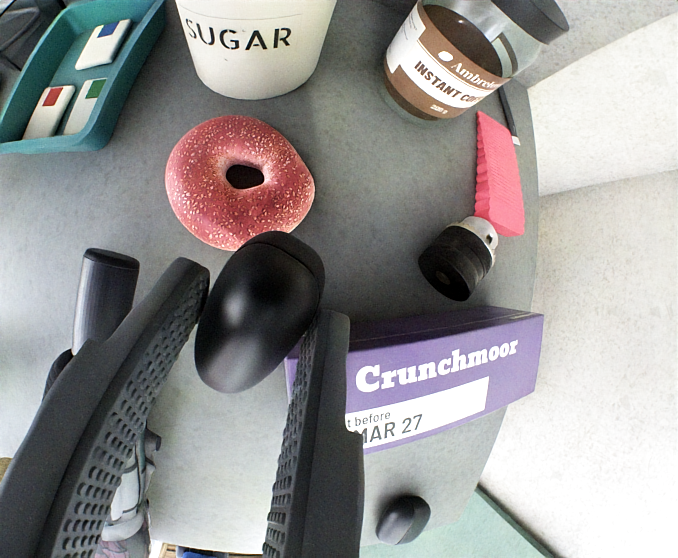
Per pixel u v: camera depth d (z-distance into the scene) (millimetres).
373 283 184
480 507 460
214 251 157
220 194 132
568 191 429
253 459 171
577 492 277
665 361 193
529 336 151
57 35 77
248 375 73
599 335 341
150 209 144
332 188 172
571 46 125
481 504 461
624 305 294
